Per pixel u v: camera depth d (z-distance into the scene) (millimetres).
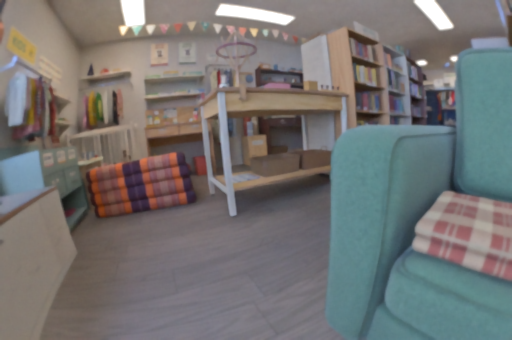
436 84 4551
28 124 804
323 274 809
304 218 1389
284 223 1339
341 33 1775
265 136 3603
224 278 824
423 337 203
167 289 731
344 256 332
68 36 1559
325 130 2291
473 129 316
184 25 2616
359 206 292
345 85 1912
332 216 360
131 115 2790
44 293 426
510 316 81
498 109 252
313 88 1813
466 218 203
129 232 1240
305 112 1969
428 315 178
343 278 338
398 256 294
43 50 1052
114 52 2432
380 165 260
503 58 215
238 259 968
